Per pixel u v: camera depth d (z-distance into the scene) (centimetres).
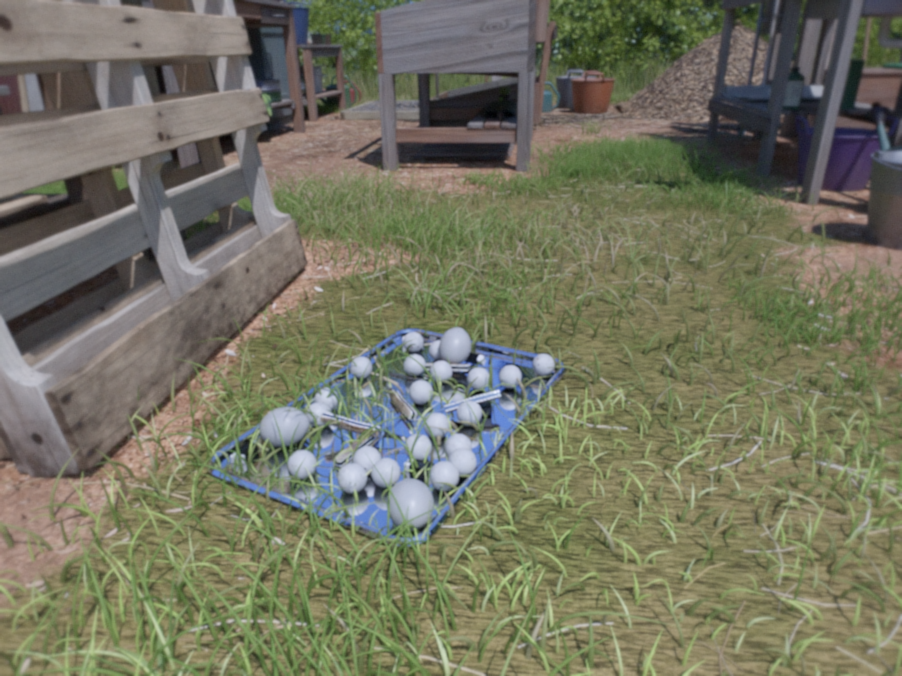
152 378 112.6
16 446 95.4
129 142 112.8
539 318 150.9
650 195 261.3
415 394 113.7
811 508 88.0
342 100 648.1
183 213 145.5
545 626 68.0
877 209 195.7
